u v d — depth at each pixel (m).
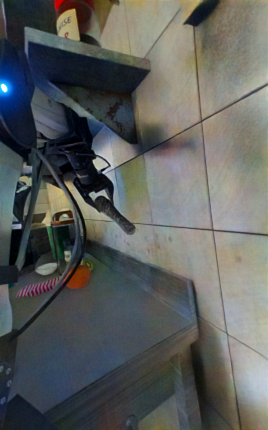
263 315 0.317
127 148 0.606
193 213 0.408
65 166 0.617
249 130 0.290
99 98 0.495
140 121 0.524
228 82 0.307
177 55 0.386
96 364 0.359
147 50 0.459
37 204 2.717
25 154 0.257
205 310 0.424
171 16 0.386
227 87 0.310
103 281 0.716
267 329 0.316
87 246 1.145
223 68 0.311
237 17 0.286
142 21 0.460
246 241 0.320
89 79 0.453
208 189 0.370
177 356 0.424
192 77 0.362
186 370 0.431
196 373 0.488
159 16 0.413
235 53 0.293
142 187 0.565
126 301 0.553
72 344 0.418
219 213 0.354
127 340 0.404
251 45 0.275
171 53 0.398
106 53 0.403
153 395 0.439
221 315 0.389
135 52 0.499
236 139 0.308
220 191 0.345
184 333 0.417
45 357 0.396
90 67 0.416
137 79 0.478
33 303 0.631
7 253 0.219
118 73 0.447
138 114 0.531
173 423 0.626
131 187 0.623
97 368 0.350
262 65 0.267
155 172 0.500
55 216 0.835
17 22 0.679
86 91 0.480
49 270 0.876
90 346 0.404
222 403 0.429
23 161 0.259
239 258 0.334
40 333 0.473
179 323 0.433
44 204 2.757
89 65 0.410
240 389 0.382
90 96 0.485
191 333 0.426
